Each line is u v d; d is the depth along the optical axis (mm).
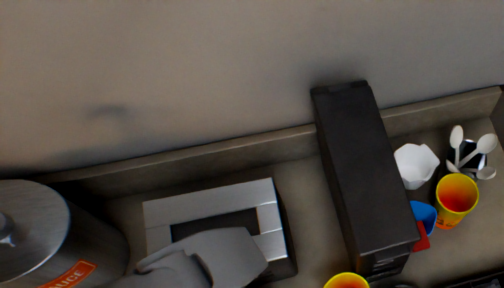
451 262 914
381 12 663
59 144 710
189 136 792
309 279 860
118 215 852
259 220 730
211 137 815
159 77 644
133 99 668
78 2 511
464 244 932
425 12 693
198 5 556
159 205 716
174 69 639
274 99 771
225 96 725
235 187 744
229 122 791
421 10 686
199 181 897
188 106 719
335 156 658
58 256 653
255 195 744
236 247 559
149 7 539
